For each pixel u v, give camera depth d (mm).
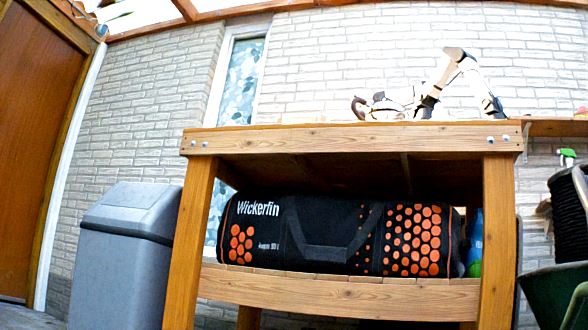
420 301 1020
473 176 1474
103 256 1303
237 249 1337
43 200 2459
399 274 1153
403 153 1132
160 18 2848
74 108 2752
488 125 1056
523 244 1530
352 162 1493
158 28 2769
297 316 1772
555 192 1082
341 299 1098
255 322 1675
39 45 2389
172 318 1197
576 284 780
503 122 1040
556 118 1468
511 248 938
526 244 1525
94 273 1291
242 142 1308
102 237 1332
